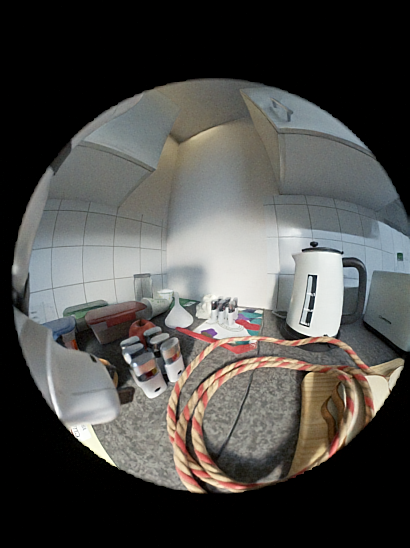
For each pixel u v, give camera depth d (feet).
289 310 0.837
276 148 0.504
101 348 0.544
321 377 0.300
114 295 1.325
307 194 0.965
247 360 0.574
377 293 0.375
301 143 0.290
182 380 0.439
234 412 0.291
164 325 1.086
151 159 0.617
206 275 1.907
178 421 0.219
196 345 0.791
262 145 1.019
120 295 1.419
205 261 1.880
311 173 0.583
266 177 1.201
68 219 0.501
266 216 1.327
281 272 1.362
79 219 0.658
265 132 0.519
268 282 1.459
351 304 0.888
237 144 1.200
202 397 0.351
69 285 0.682
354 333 0.519
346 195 0.569
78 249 0.756
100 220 0.959
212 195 1.644
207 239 1.808
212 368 0.566
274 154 0.664
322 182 0.625
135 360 0.316
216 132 1.258
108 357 0.489
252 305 1.627
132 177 0.706
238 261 1.634
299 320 0.684
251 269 1.566
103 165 0.350
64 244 0.546
